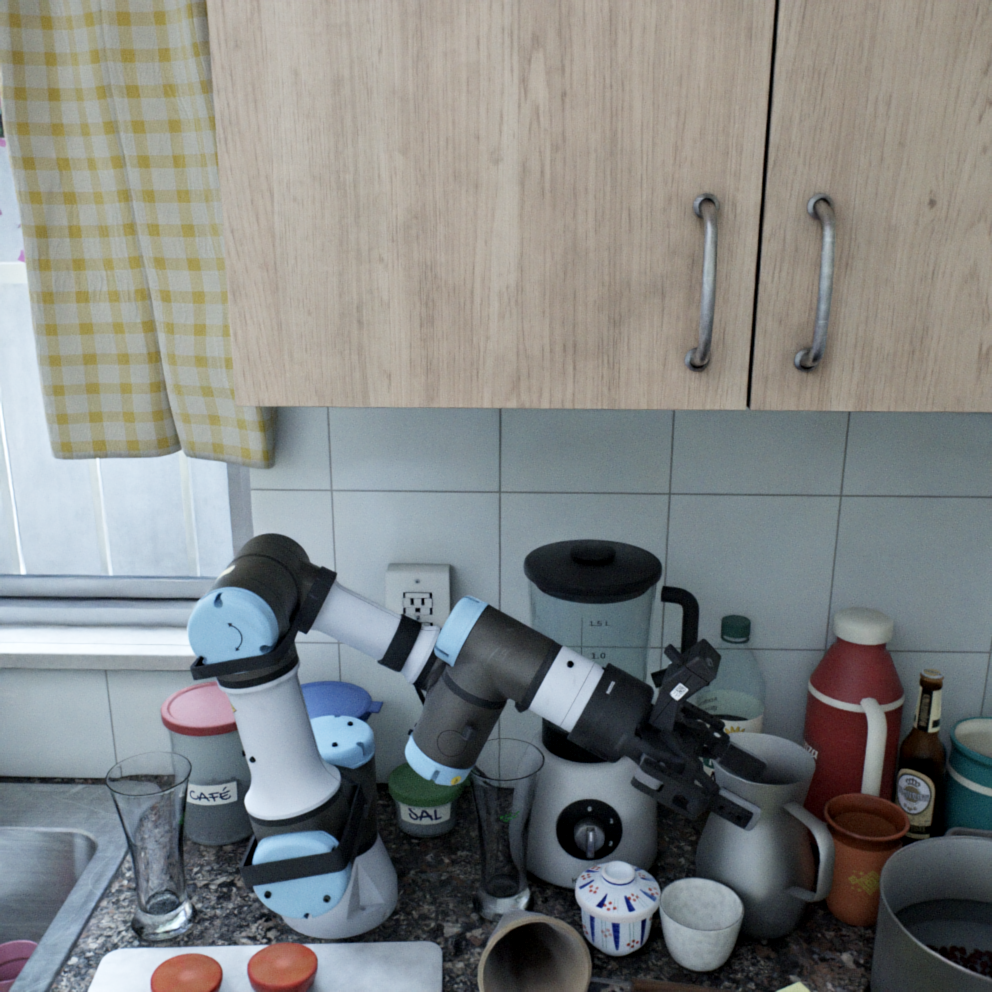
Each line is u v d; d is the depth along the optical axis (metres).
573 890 1.228
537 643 0.944
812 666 1.365
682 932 1.074
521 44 0.876
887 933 1.015
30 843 1.340
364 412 1.285
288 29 0.878
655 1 0.864
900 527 1.308
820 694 1.256
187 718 1.266
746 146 0.894
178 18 1.121
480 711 0.954
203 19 1.102
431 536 1.329
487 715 0.959
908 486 1.292
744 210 0.909
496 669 0.938
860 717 1.232
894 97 0.880
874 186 0.901
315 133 0.901
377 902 1.171
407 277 0.934
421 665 1.057
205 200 1.174
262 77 0.889
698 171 0.901
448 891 1.226
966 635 1.347
